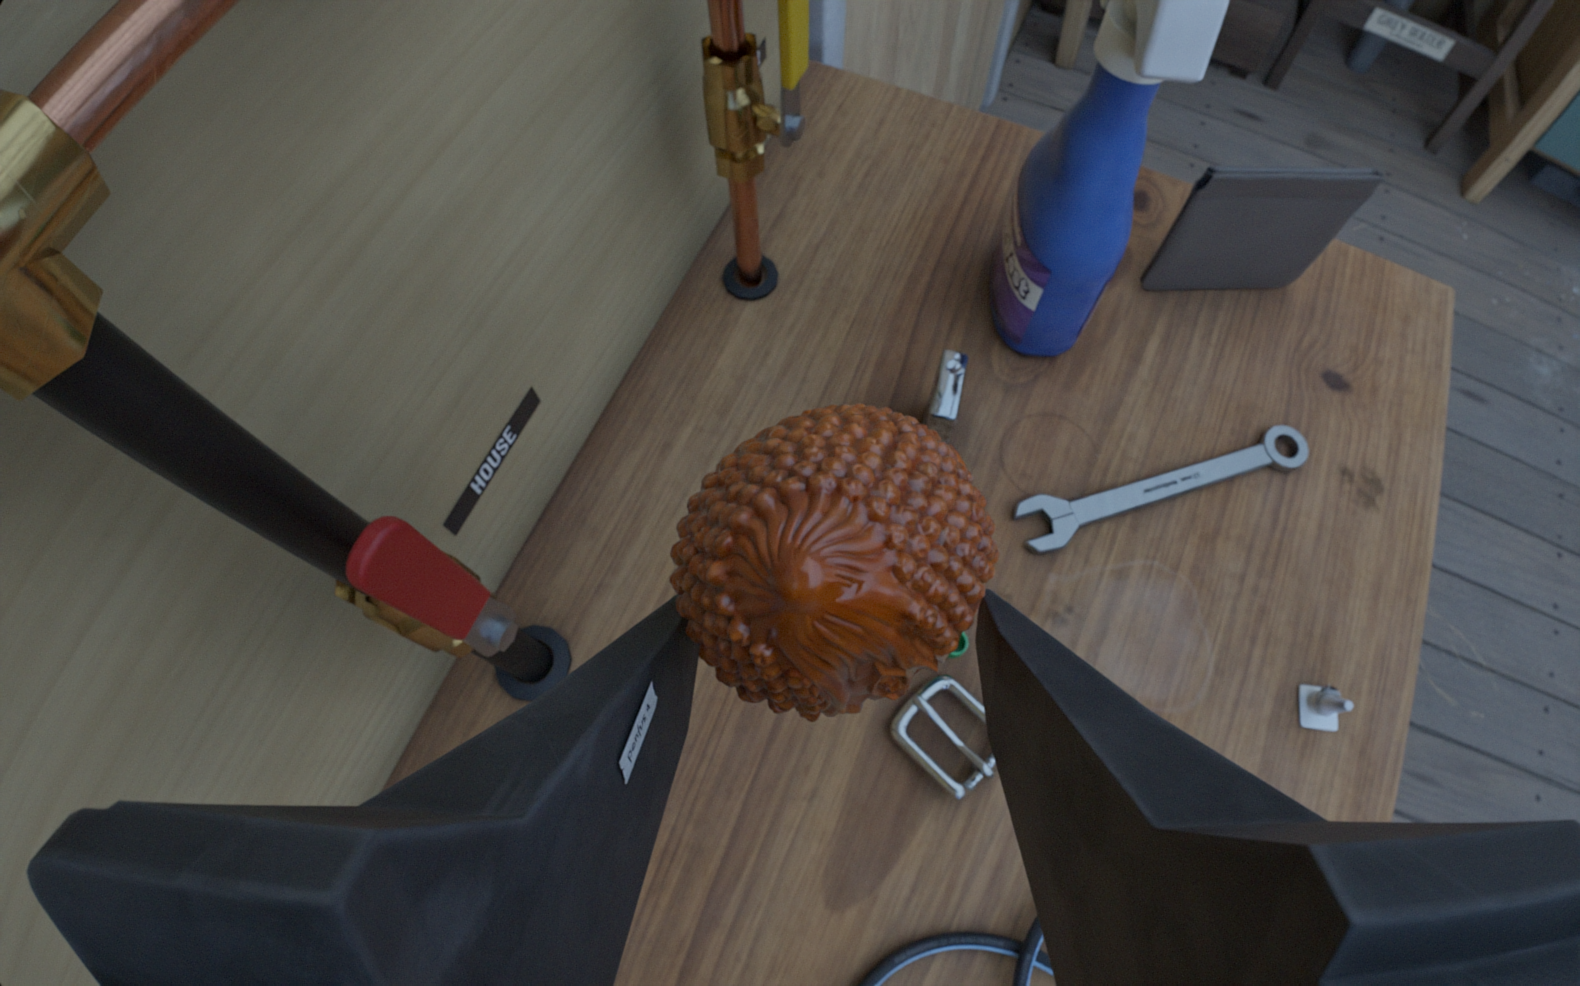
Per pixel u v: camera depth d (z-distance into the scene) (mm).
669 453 415
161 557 194
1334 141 1583
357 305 231
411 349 262
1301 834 56
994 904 334
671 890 337
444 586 208
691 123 388
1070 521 395
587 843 85
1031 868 100
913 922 332
